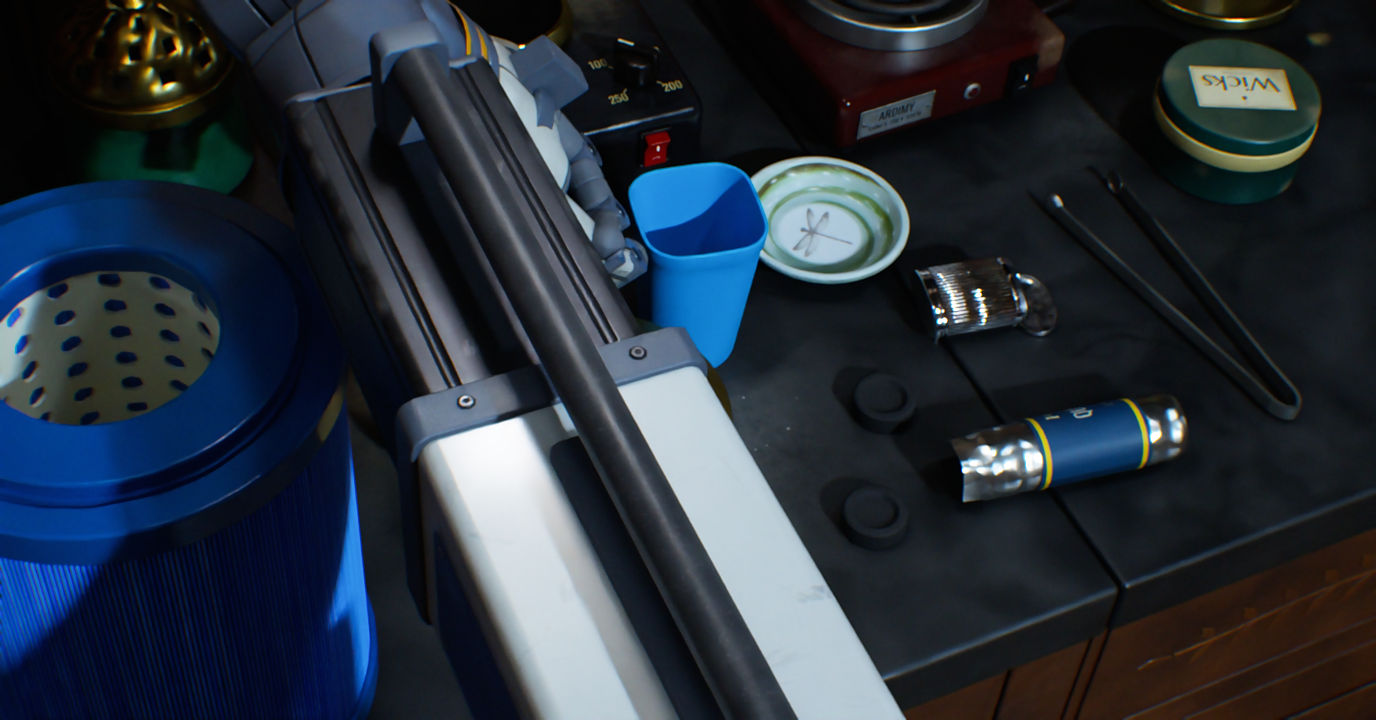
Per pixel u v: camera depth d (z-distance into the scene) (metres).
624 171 1.113
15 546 0.690
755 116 1.195
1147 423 1.008
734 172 1.018
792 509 1.001
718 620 0.473
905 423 1.037
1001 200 1.160
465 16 0.800
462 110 0.593
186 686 0.770
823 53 1.157
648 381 0.562
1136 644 1.108
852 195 1.138
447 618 0.563
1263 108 1.151
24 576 0.709
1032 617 0.967
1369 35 1.284
